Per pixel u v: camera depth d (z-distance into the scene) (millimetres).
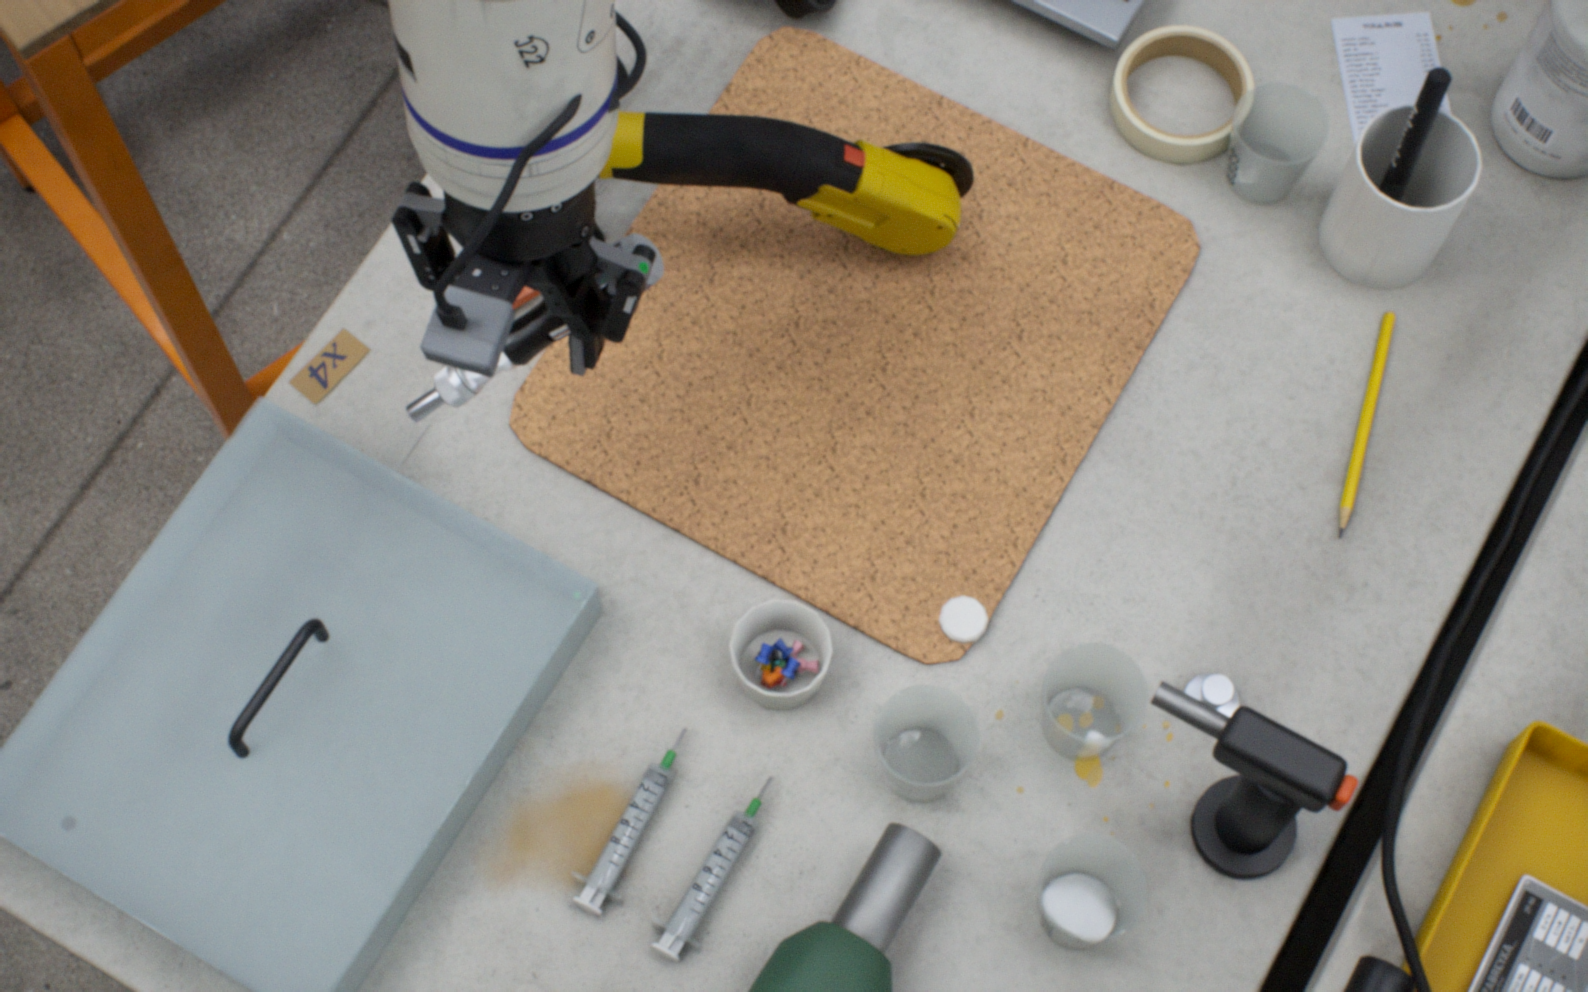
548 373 1418
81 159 1676
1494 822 1262
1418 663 1352
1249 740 1177
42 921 1297
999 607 1365
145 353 2317
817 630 1330
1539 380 1419
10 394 2301
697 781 1326
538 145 1015
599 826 1317
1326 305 1439
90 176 1698
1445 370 1422
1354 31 1512
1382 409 1412
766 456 1397
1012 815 1318
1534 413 1411
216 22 2463
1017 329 1428
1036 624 1361
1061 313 1432
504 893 1302
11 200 2383
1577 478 1341
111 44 2292
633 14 1520
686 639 1358
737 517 1382
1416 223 1364
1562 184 1471
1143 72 1502
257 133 2412
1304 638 1357
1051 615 1363
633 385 1415
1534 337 1430
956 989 1281
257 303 2338
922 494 1387
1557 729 1243
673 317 1432
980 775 1327
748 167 1334
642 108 1493
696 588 1370
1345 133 1485
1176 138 1456
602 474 1393
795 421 1405
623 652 1355
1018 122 1489
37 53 1555
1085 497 1391
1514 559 2017
